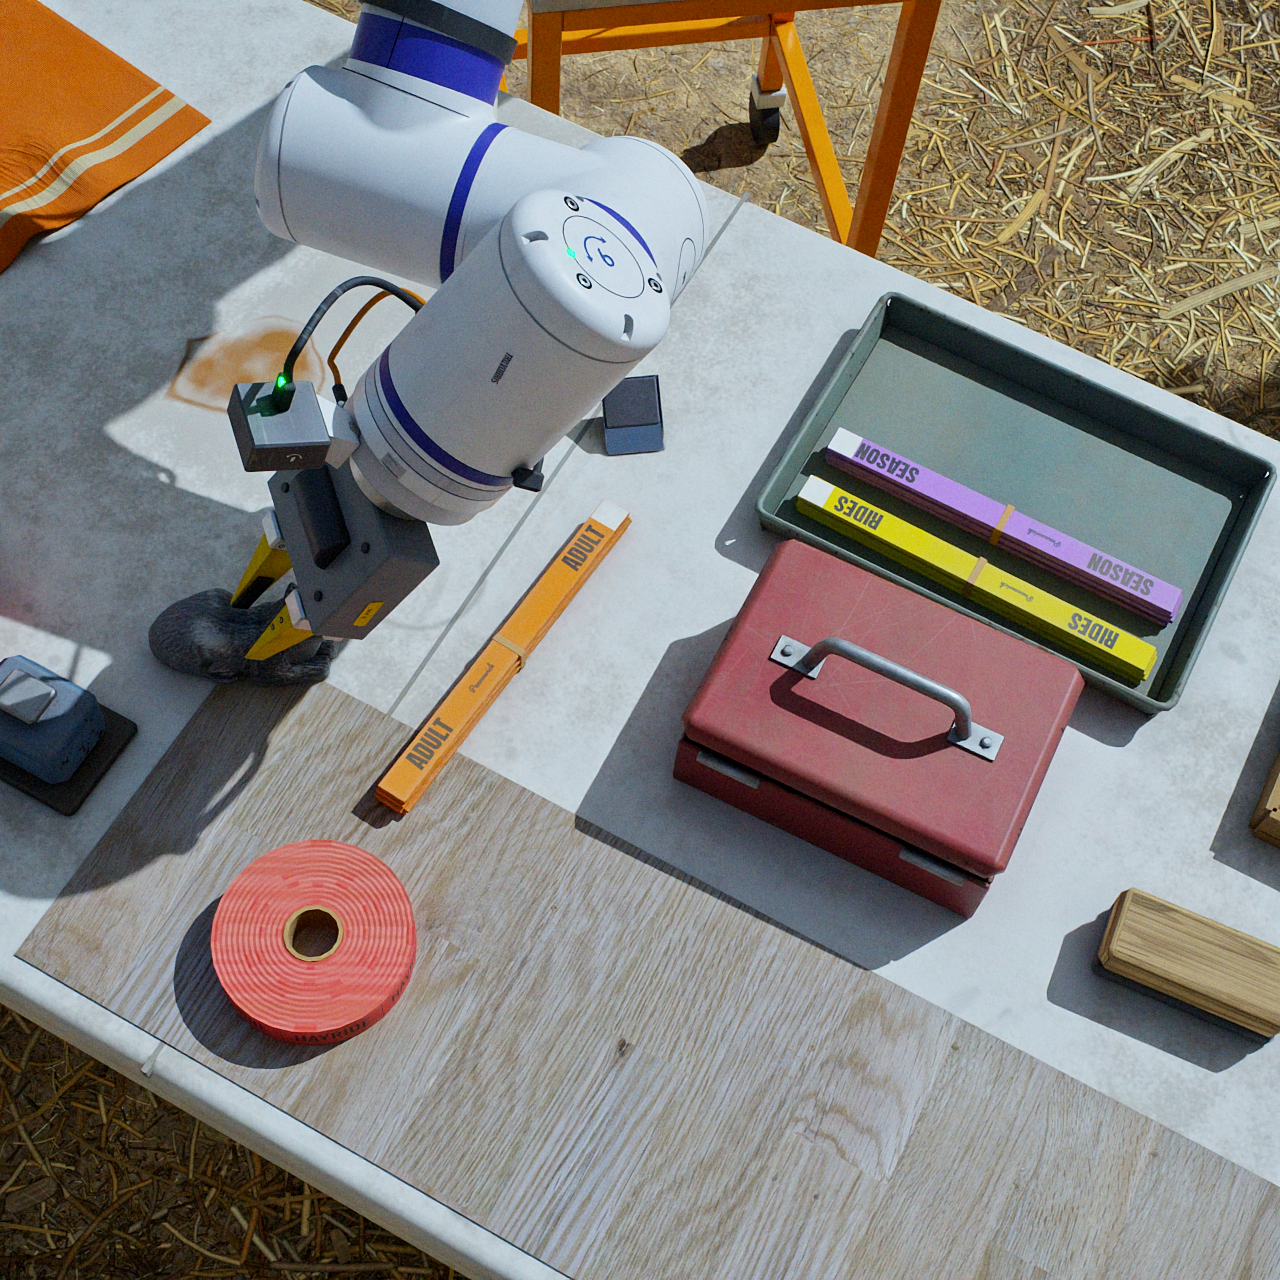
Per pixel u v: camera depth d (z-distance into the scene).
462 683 1.145
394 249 1.043
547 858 1.113
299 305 1.302
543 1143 1.031
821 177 2.109
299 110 1.032
